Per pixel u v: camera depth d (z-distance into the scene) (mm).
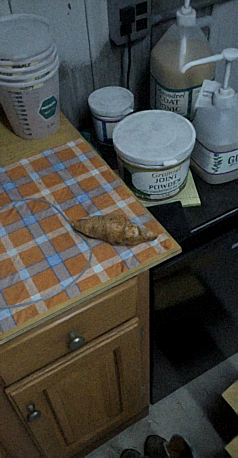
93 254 845
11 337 747
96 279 807
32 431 1048
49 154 1057
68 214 921
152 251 844
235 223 1044
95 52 1212
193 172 1125
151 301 1017
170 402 1533
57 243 869
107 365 1041
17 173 1016
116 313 894
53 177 1002
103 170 1010
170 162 933
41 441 1112
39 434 1079
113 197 949
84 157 1045
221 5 1330
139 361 1130
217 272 1083
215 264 1049
